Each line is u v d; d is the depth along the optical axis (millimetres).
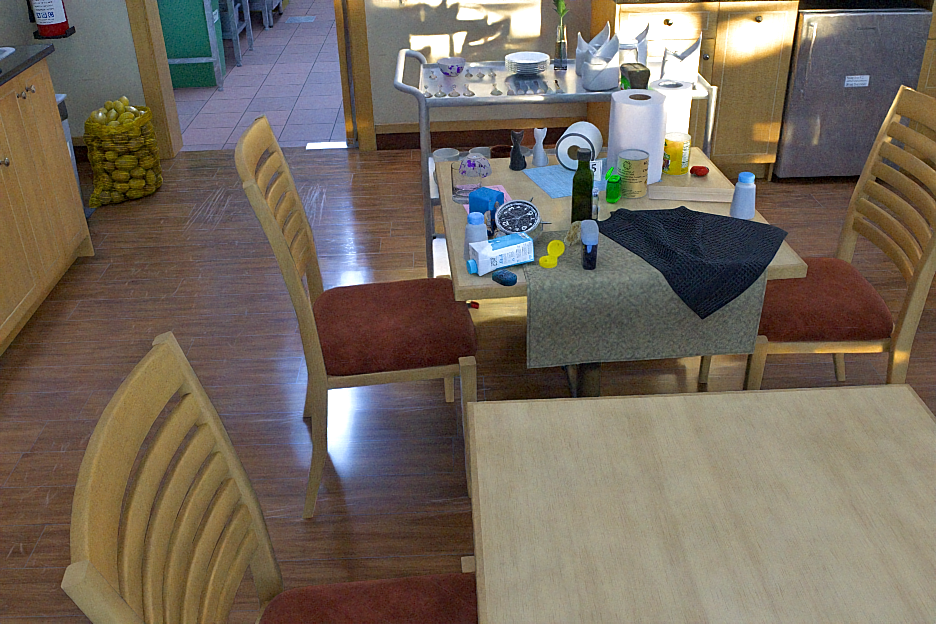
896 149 2363
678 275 1946
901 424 1463
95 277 3596
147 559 1123
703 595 1161
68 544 2271
